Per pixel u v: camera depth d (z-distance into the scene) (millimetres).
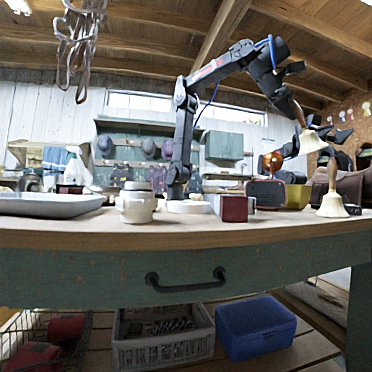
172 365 499
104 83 2428
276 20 1466
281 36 1648
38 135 2183
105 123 2265
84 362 483
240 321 581
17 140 1910
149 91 2580
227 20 1157
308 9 1312
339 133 555
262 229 290
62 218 292
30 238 208
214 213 456
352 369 461
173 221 330
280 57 407
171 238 253
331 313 750
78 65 426
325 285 1076
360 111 2239
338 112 2582
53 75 2257
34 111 2179
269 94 452
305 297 905
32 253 235
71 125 2297
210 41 1441
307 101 2820
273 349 545
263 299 713
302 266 349
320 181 914
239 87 2493
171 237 253
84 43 436
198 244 262
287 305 927
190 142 617
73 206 295
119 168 2352
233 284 308
